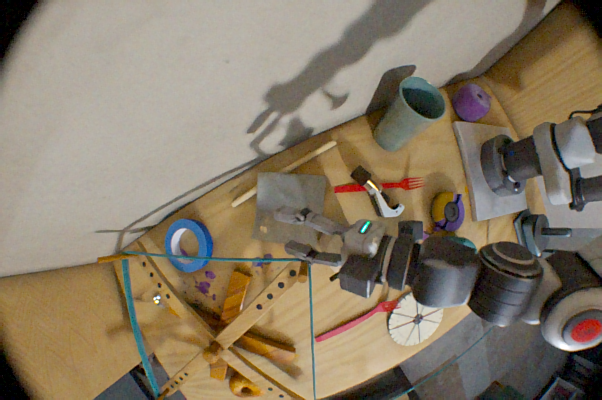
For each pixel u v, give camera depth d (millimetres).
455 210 339
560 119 224
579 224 351
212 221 368
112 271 367
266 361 336
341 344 338
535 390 819
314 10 113
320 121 336
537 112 286
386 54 206
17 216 71
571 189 158
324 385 327
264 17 104
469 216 360
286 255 359
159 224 369
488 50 254
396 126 284
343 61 196
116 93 90
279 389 266
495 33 189
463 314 336
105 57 62
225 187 374
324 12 118
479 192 346
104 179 154
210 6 77
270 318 347
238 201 357
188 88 134
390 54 209
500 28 173
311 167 376
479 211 342
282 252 360
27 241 101
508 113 386
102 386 166
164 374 1005
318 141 381
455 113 387
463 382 952
